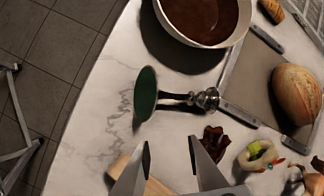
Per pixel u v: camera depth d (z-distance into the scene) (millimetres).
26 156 792
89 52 1203
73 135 343
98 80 353
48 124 1144
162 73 384
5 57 1050
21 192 1087
